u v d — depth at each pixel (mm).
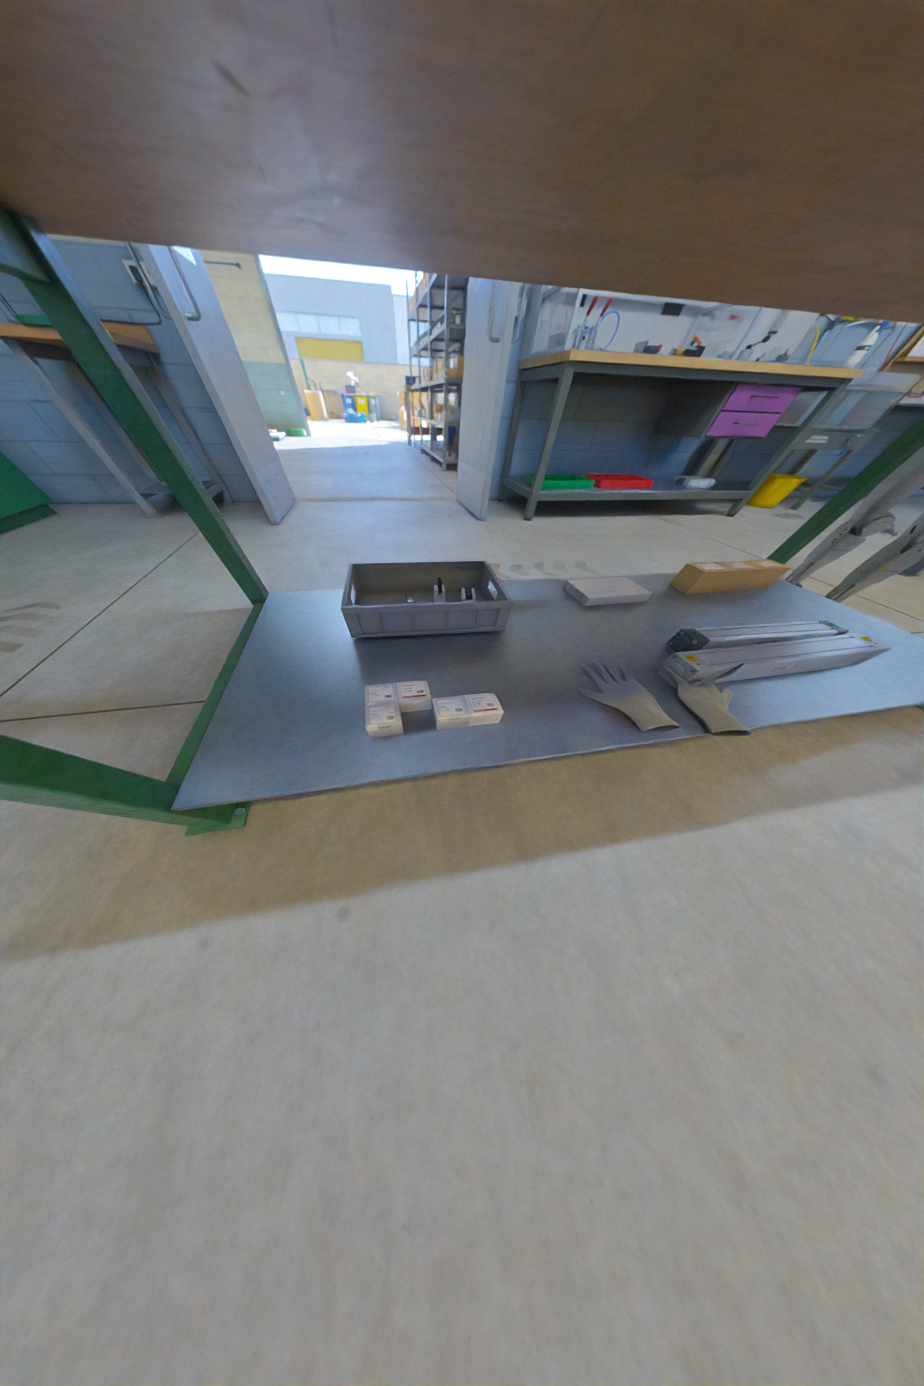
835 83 188
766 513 2464
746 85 191
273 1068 354
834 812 604
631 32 166
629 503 2589
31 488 1749
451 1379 244
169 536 1664
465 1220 291
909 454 812
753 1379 246
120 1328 253
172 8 164
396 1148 318
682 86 193
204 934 440
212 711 577
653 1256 281
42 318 1205
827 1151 324
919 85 187
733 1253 283
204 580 1281
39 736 683
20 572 1287
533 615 851
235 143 250
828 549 1153
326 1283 269
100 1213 289
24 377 1588
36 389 1629
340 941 439
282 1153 314
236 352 1591
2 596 1135
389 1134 324
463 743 522
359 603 850
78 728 702
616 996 406
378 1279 270
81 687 799
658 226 339
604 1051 370
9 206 349
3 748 265
